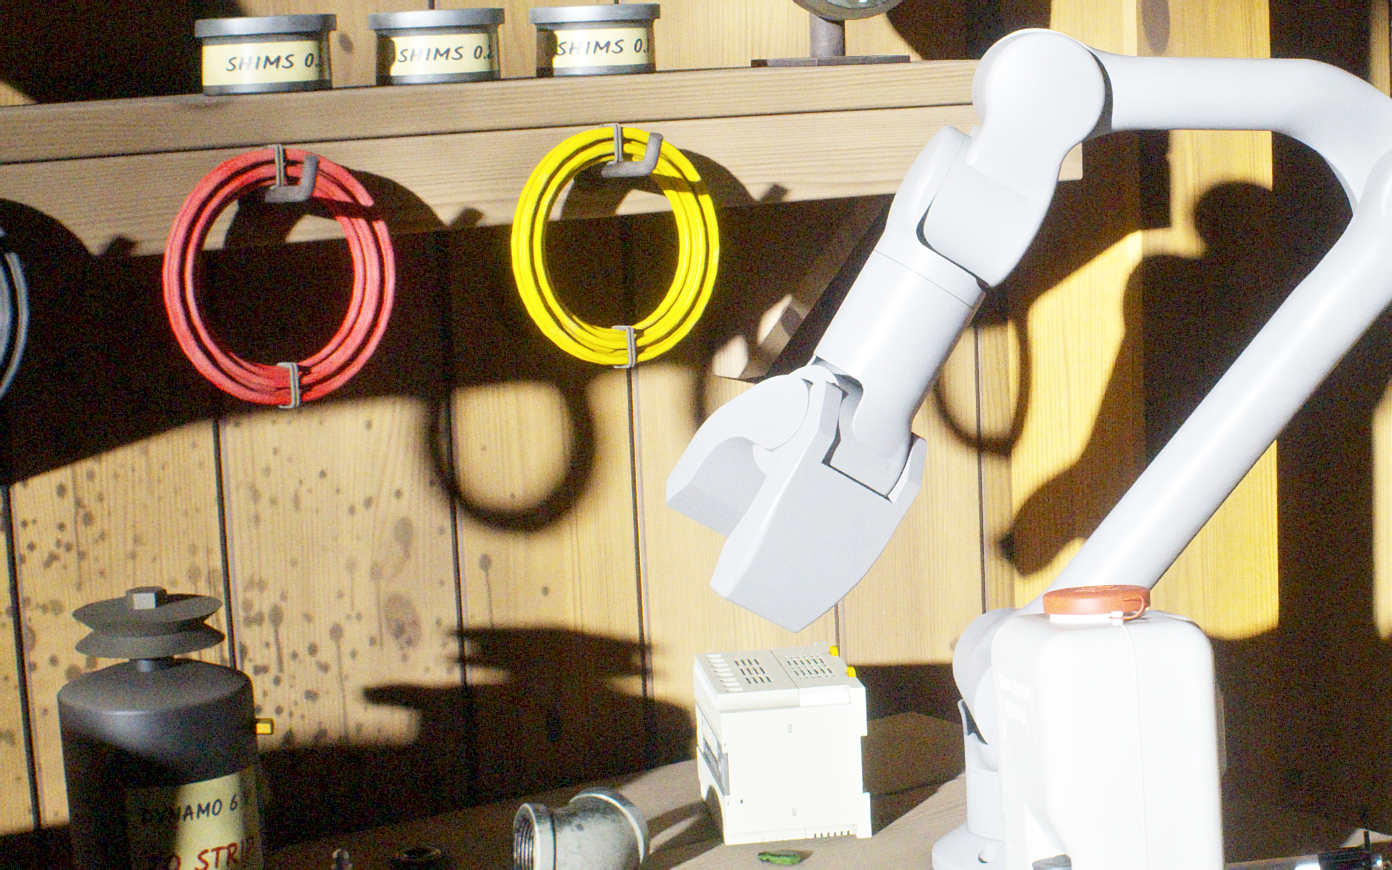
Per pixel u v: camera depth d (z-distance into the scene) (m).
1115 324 1.887
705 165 1.524
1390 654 2.291
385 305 1.359
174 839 1.314
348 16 1.608
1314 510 2.214
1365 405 2.246
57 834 1.512
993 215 1.478
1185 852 1.332
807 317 1.859
